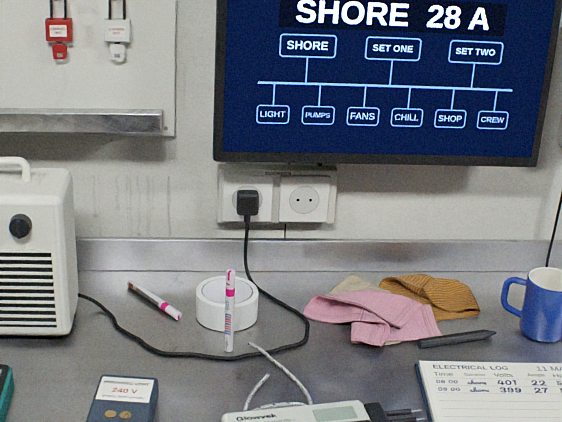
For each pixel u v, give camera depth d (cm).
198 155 151.7
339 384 129.6
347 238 161.0
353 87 136.9
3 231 125.8
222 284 146.9
